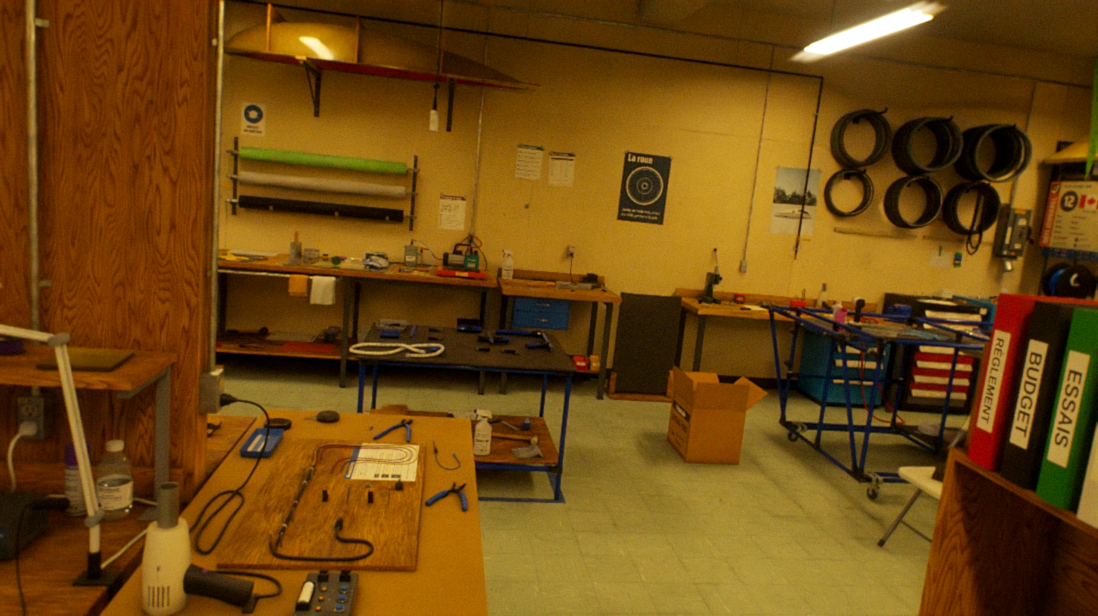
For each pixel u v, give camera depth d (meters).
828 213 6.592
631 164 6.257
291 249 5.852
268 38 5.063
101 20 1.644
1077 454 1.065
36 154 1.649
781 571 3.356
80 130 1.674
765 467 4.692
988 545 1.358
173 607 1.328
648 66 6.141
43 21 1.626
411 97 5.906
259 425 2.321
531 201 6.185
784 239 6.572
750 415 5.840
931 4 5.545
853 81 6.421
